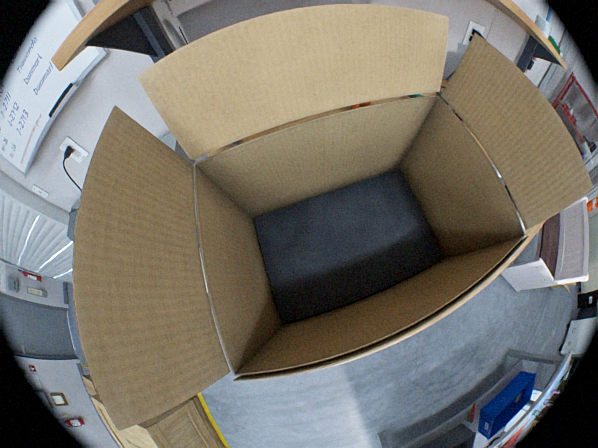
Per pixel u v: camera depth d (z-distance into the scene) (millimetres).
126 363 57
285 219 429
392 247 377
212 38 124
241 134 219
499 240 188
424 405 723
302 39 148
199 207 212
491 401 386
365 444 648
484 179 200
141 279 101
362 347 137
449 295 148
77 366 816
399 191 419
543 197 101
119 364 52
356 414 808
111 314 66
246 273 288
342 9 125
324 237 404
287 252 402
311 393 928
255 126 216
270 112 207
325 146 289
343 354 137
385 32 148
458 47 441
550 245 545
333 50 162
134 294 90
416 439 468
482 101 158
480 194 216
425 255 358
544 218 102
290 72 174
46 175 331
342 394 899
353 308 303
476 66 139
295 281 378
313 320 316
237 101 185
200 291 158
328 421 809
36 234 437
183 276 145
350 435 720
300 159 302
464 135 213
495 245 193
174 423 549
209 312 156
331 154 313
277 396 937
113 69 267
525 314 745
